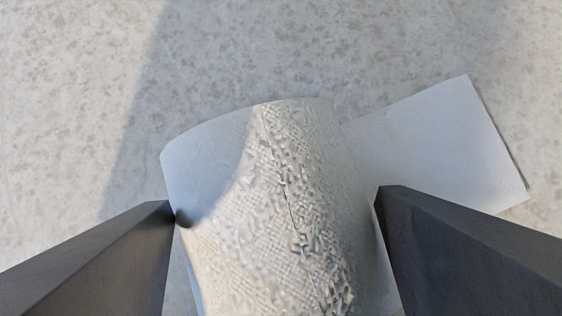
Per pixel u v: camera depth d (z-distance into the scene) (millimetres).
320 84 165
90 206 157
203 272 98
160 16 173
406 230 87
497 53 166
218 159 96
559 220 151
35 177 160
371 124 159
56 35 173
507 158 156
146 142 162
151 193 157
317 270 90
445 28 169
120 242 69
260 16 172
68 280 51
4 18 175
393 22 170
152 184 158
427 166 156
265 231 91
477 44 167
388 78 165
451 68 165
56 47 171
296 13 172
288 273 89
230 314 92
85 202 157
